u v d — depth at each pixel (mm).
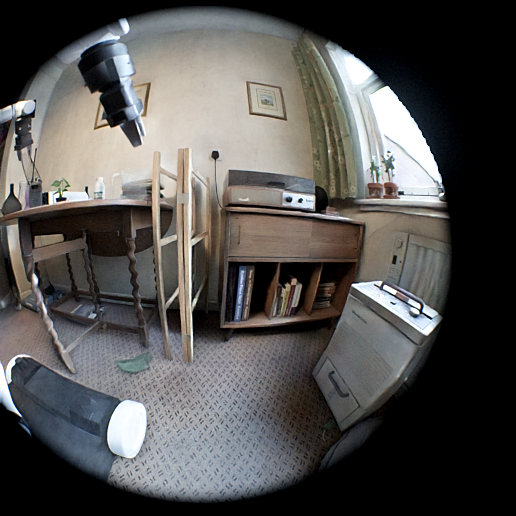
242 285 753
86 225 641
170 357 703
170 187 991
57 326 779
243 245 690
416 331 128
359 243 653
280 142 876
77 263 1155
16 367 240
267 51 621
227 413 423
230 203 642
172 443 296
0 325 537
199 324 1005
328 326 817
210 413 426
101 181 601
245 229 674
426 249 222
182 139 908
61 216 635
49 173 968
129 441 232
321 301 847
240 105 821
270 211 637
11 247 818
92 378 504
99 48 75
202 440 314
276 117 815
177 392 520
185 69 740
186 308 612
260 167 932
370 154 538
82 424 197
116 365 616
